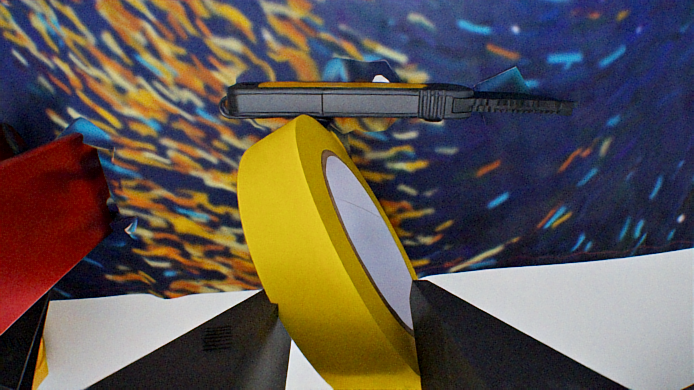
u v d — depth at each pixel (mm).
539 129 188
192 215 206
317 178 111
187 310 235
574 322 244
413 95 151
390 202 201
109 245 210
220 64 172
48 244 152
